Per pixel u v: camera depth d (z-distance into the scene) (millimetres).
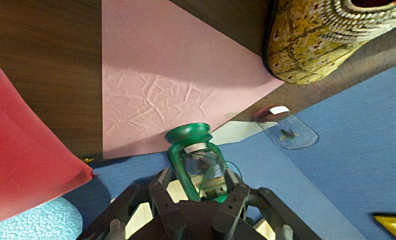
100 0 68
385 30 74
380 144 518
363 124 553
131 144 269
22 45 76
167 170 155
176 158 218
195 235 71
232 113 263
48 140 98
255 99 236
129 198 102
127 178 322
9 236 152
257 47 127
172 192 284
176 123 236
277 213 88
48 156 99
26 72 90
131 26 82
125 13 75
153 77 124
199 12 86
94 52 90
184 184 194
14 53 78
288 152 776
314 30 80
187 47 106
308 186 643
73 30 76
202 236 71
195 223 79
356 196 564
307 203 546
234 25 100
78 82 108
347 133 589
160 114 191
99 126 176
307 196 581
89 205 257
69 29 75
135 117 180
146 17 80
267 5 94
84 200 259
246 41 117
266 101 261
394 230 472
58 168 115
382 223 493
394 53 224
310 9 73
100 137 205
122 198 102
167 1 76
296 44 95
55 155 111
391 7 59
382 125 515
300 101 324
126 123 187
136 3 73
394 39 183
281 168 657
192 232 73
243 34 110
